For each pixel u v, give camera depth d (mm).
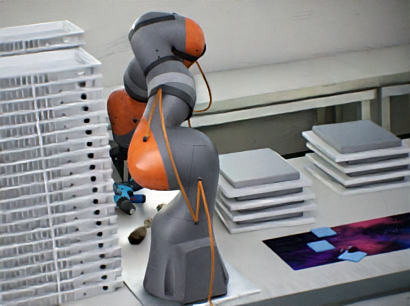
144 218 2994
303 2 5325
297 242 2687
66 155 2295
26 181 2303
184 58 2566
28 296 2381
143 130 2339
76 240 2387
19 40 2538
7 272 2355
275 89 4660
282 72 5050
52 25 2812
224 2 5186
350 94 4753
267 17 5287
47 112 2258
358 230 2738
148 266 2430
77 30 2612
